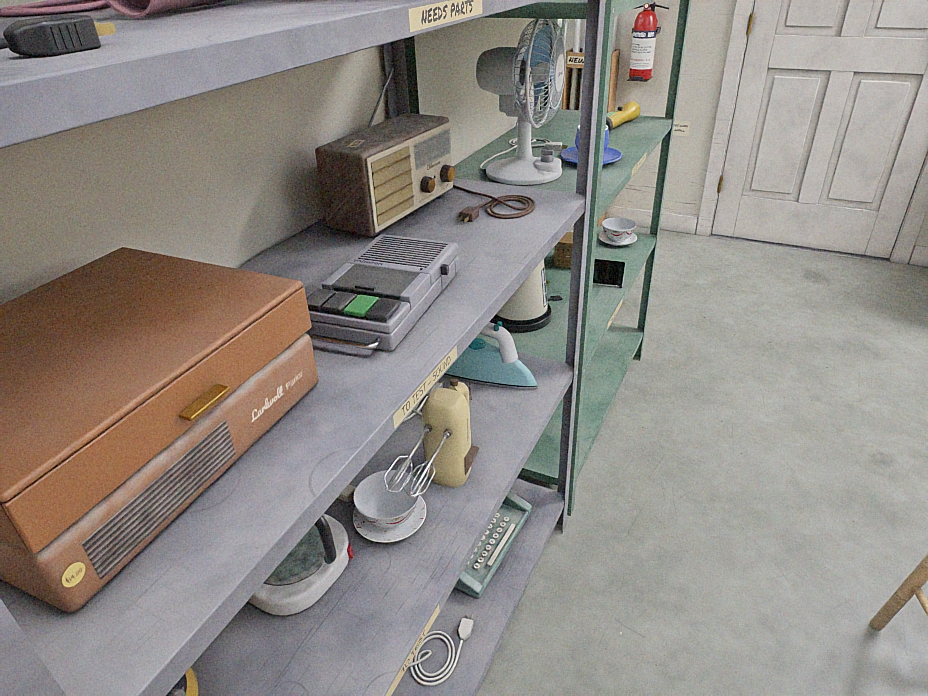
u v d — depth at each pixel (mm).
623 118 1928
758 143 3170
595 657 1490
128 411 511
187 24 486
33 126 313
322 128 1199
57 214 785
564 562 1717
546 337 1700
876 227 3119
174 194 933
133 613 513
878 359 2462
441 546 1080
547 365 1521
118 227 863
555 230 1142
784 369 2426
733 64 3023
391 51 1321
